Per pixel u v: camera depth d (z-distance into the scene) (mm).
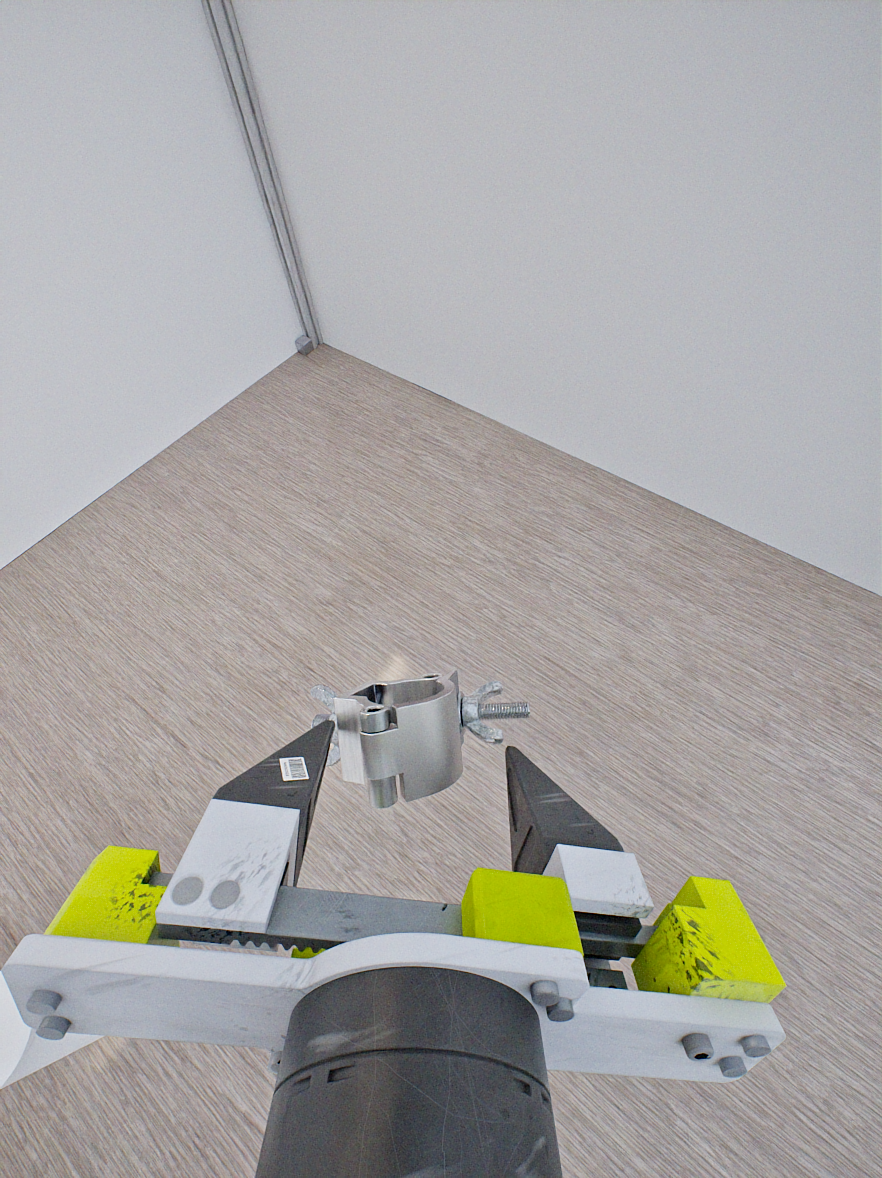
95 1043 333
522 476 582
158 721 446
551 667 458
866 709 427
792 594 488
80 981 92
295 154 520
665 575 505
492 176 415
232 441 633
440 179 444
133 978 91
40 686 468
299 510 569
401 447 615
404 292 568
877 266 313
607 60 319
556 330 485
